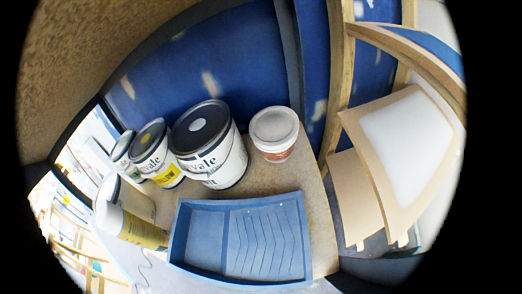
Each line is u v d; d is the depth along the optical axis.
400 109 0.166
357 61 0.287
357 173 0.285
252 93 0.380
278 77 0.347
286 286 0.082
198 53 0.315
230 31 0.283
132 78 0.352
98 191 0.186
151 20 0.159
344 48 0.204
